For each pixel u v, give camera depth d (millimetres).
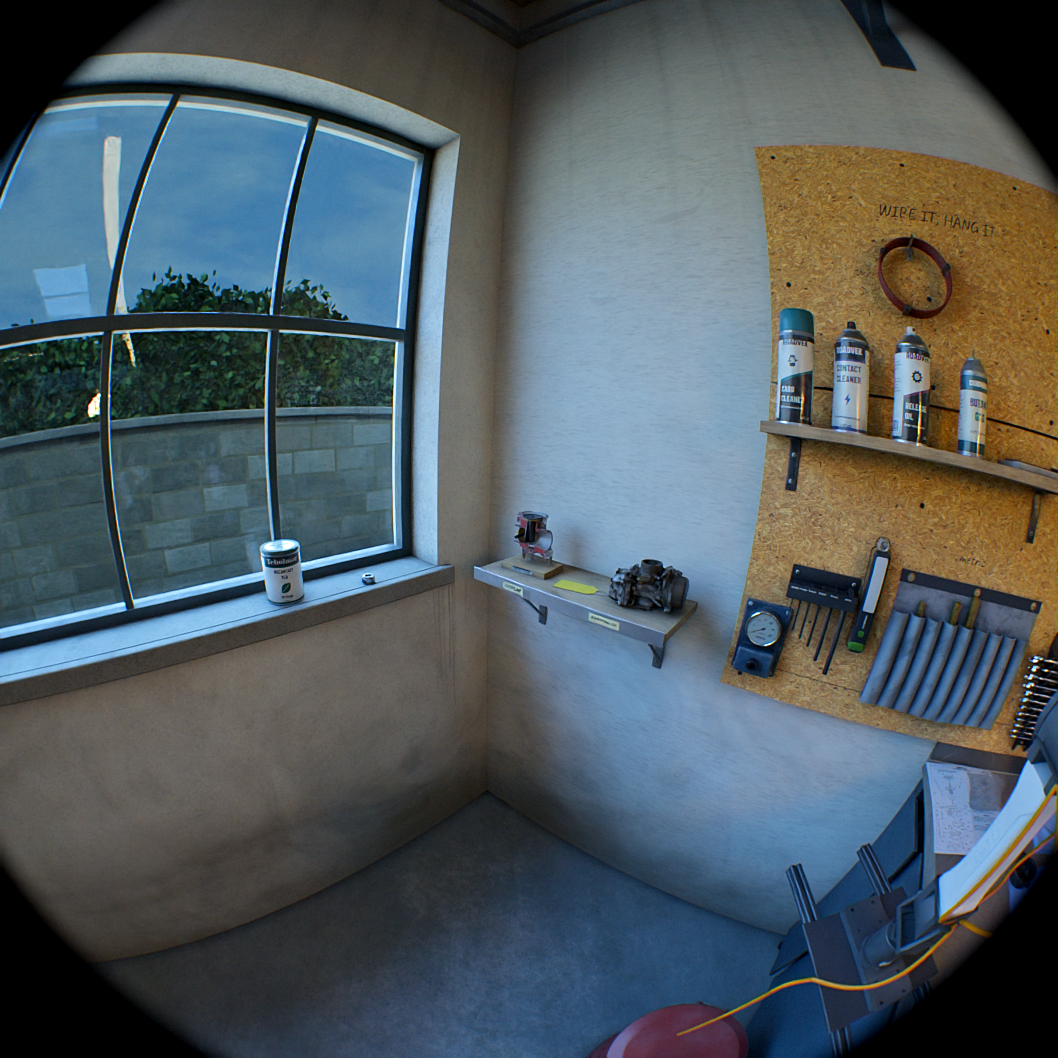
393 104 686
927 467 502
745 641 776
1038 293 241
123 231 435
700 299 770
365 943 755
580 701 1144
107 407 531
